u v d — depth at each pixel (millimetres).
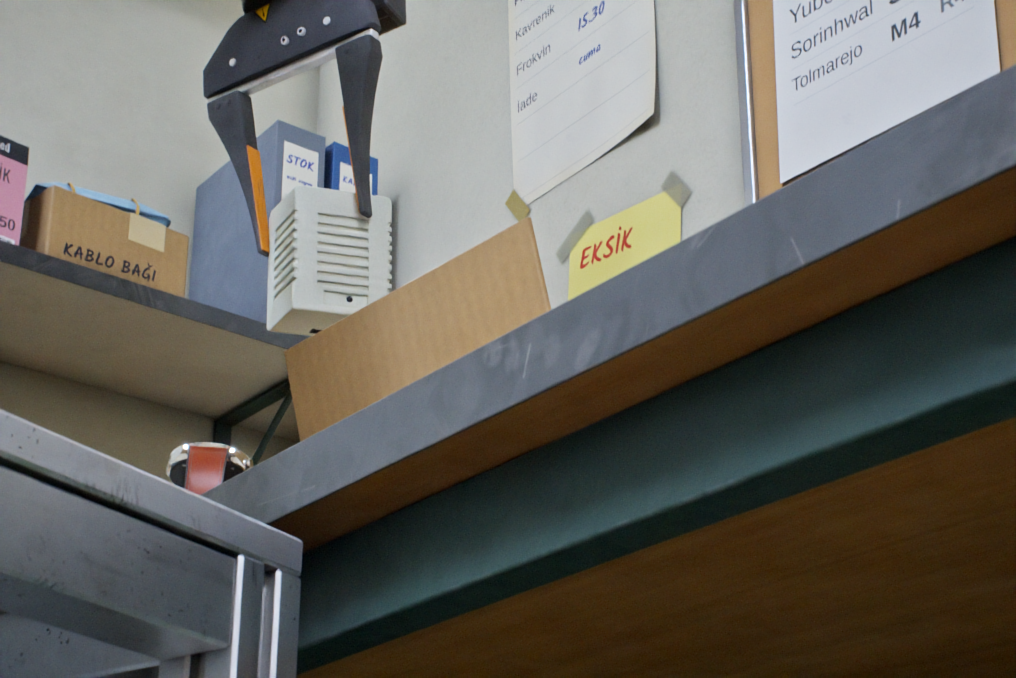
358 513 779
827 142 1423
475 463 724
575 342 646
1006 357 538
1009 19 1313
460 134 1885
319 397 1018
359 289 1258
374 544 781
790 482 612
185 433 1890
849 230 552
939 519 785
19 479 633
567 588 879
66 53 1947
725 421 626
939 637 954
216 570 712
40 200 1701
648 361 633
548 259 1706
